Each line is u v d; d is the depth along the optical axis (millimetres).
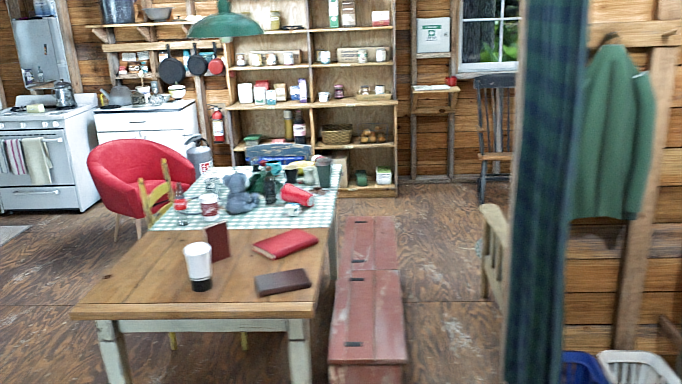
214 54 5243
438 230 4459
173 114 5034
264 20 5145
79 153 5092
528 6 2031
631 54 2176
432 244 4214
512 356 2400
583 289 2509
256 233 2601
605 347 2599
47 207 5129
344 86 5300
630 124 2158
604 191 2251
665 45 2097
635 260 2401
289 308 1953
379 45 5163
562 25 1679
